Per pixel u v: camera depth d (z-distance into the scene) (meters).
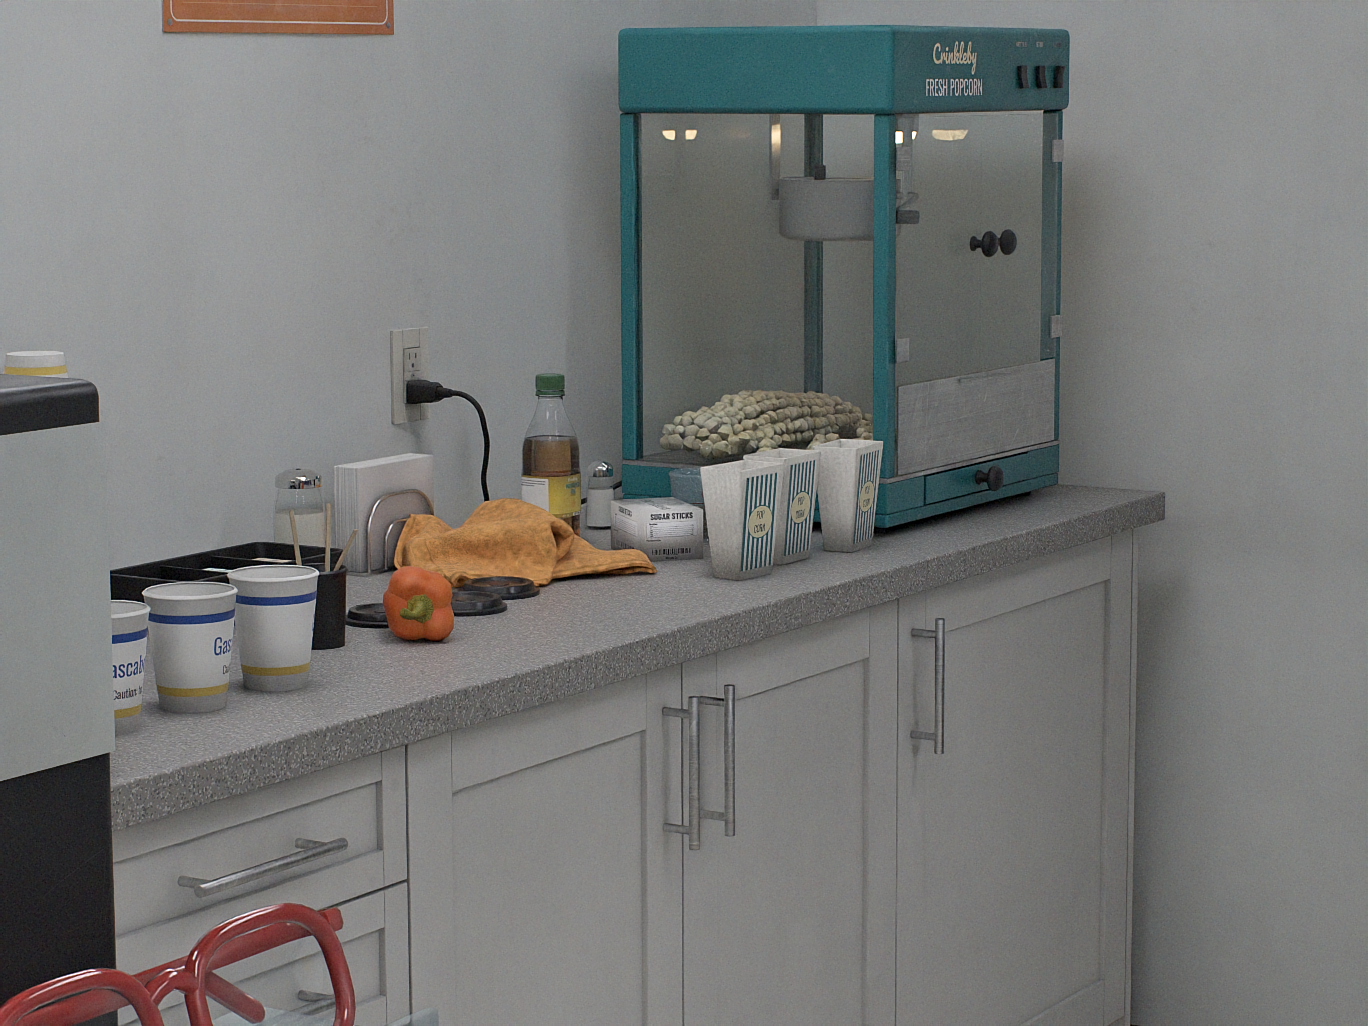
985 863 4.112
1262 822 4.494
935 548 3.886
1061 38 4.278
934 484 4.069
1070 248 4.546
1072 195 4.534
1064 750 4.294
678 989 3.468
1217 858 4.538
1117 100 4.479
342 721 2.863
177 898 2.758
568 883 3.282
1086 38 4.493
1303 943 4.483
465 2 3.977
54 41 3.362
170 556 3.580
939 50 3.982
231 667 3.123
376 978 3.012
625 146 4.111
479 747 3.115
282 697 2.972
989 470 4.152
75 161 3.403
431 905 3.066
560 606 3.474
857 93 3.910
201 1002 0.727
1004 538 3.983
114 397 3.482
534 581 3.607
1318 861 4.455
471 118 4.006
